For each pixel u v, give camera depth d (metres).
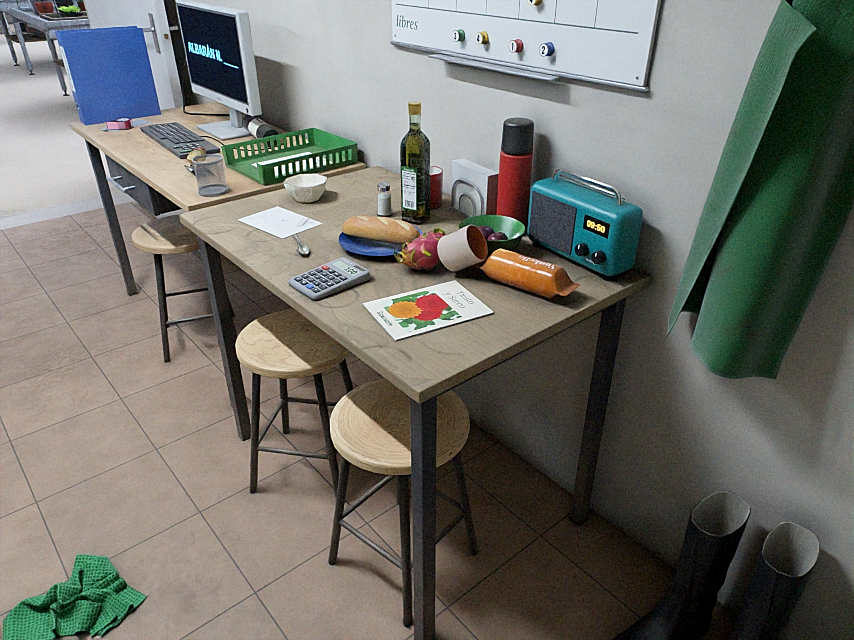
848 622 1.314
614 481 1.696
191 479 1.902
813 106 0.962
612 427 1.636
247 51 2.095
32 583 1.607
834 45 0.932
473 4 1.515
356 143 2.051
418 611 1.402
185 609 1.541
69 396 2.243
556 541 1.707
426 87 1.754
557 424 1.796
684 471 1.505
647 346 1.466
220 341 1.874
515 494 1.848
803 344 1.192
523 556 1.666
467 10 1.535
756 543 1.419
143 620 1.518
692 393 1.415
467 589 1.583
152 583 1.602
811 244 1.079
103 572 1.594
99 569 1.595
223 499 1.835
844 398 1.169
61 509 1.808
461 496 1.560
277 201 1.763
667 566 1.643
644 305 1.435
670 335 1.409
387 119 1.936
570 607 1.543
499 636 1.480
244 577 1.615
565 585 1.594
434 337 1.171
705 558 1.317
